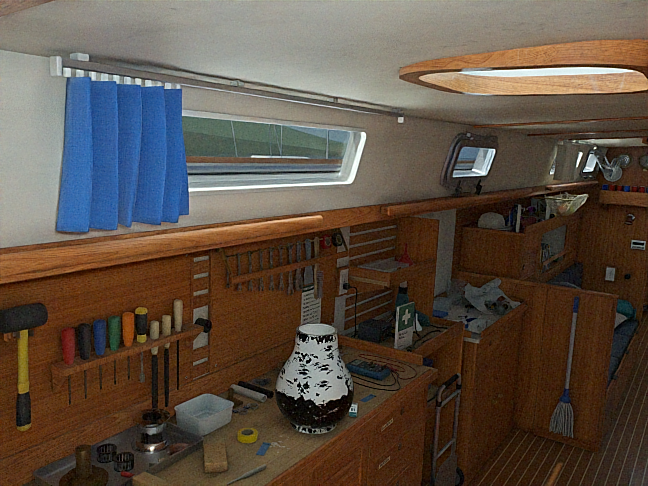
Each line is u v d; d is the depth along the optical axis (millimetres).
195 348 1980
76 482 1466
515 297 3778
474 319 3231
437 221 2999
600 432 3574
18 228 902
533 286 3705
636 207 5069
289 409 1787
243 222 1338
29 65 819
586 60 773
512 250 3801
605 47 766
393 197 1956
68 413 1584
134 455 1654
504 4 592
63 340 1505
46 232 945
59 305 1522
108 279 1638
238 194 1298
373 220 1855
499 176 2839
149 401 1817
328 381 1776
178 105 922
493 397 3397
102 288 1625
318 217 1511
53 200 932
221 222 1288
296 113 1352
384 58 873
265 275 2110
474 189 2609
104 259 987
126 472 1541
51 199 929
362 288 2728
